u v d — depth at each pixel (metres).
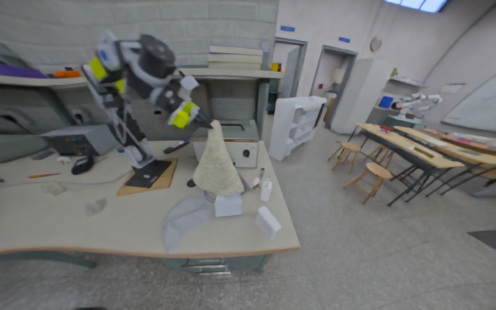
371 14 2.013
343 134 3.397
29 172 0.472
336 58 5.806
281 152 1.990
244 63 0.424
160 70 0.189
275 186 0.507
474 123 2.127
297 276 0.842
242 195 0.461
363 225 1.174
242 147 0.512
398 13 1.988
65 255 0.605
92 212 0.351
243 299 0.729
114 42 0.153
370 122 3.071
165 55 0.181
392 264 0.862
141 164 0.449
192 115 0.270
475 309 0.655
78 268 0.731
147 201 0.412
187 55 0.573
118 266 0.791
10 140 0.536
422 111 2.474
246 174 0.561
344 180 1.756
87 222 0.322
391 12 1.980
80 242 0.274
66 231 0.290
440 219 1.185
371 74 2.376
